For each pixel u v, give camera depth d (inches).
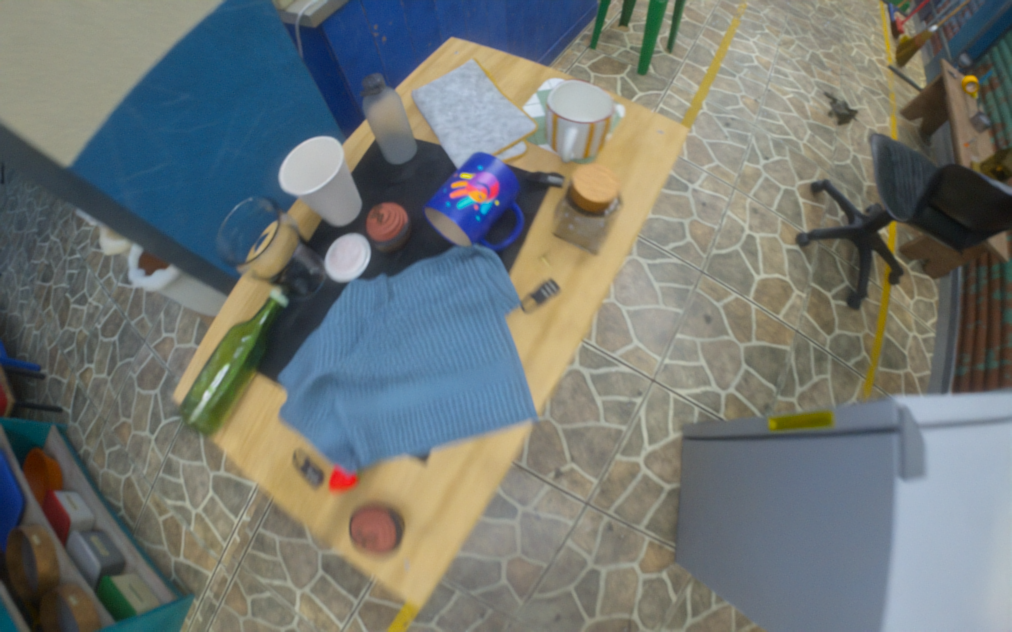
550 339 19.39
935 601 12.56
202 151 15.16
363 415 17.83
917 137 63.71
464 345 18.89
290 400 17.28
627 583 43.20
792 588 21.11
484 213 18.50
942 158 62.38
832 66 68.73
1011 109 41.89
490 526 45.56
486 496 17.47
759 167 59.19
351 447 17.86
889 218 44.21
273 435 18.19
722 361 50.53
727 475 34.49
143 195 13.25
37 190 65.15
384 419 18.26
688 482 43.53
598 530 45.21
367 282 20.14
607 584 43.26
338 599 42.63
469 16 38.40
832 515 19.27
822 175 59.16
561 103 21.55
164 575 41.82
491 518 45.83
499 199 18.84
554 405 49.46
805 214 56.79
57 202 62.91
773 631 21.52
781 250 54.94
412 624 41.94
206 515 45.09
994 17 40.26
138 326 53.07
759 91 64.59
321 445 17.83
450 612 42.48
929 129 62.56
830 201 57.64
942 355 49.67
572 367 50.69
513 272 20.32
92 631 25.10
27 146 8.64
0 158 7.74
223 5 11.61
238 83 14.86
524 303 19.61
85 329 53.14
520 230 20.43
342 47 26.94
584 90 20.61
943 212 31.72
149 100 11.24
